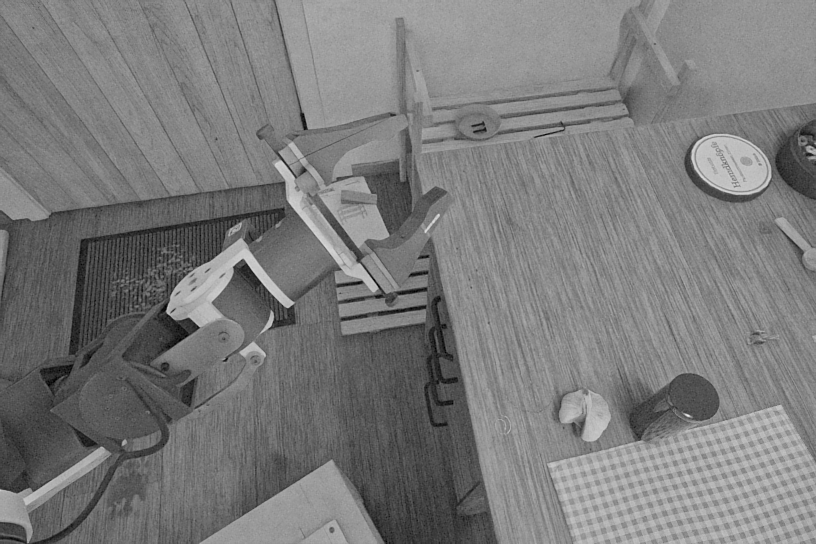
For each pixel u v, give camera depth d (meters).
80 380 0.374
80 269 1.580
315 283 0.410
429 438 1.362
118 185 1.609
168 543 1.248
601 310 0.709
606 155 0.831
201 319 0.372
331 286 1.560
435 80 1.453
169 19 1.175
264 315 0.407
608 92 1.466
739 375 0.669
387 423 1.379
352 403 1.403
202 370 0.385
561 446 0.629
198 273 0.399
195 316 0.370
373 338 1.487
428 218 0.438
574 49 1.437
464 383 0.665
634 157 0.829
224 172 1.637
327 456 1.341
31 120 1.350
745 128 0.857
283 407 1.397
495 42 1.374
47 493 0.399
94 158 1.497
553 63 1.468
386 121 0.395
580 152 0.833
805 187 0.783
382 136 0.398
